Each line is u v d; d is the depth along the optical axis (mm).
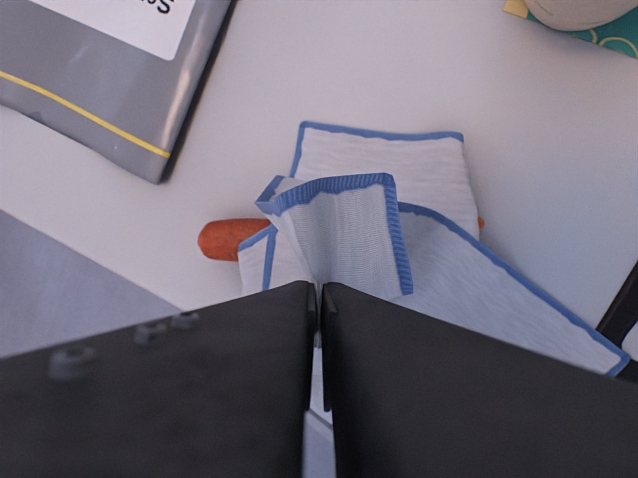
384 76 238
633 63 211
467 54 227
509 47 222
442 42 229
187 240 275
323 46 244
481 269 225
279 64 251
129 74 261
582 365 227
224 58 258
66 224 295
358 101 242
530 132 224
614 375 223
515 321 232
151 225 280
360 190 105
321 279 88
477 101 228
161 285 282
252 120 258
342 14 240
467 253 222
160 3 250
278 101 253
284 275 242
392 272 108
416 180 228
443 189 220
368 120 242
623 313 221
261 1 250
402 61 235
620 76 212
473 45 226
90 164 286
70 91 280
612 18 194
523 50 221
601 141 217
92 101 271
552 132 221
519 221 229
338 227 101
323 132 247
